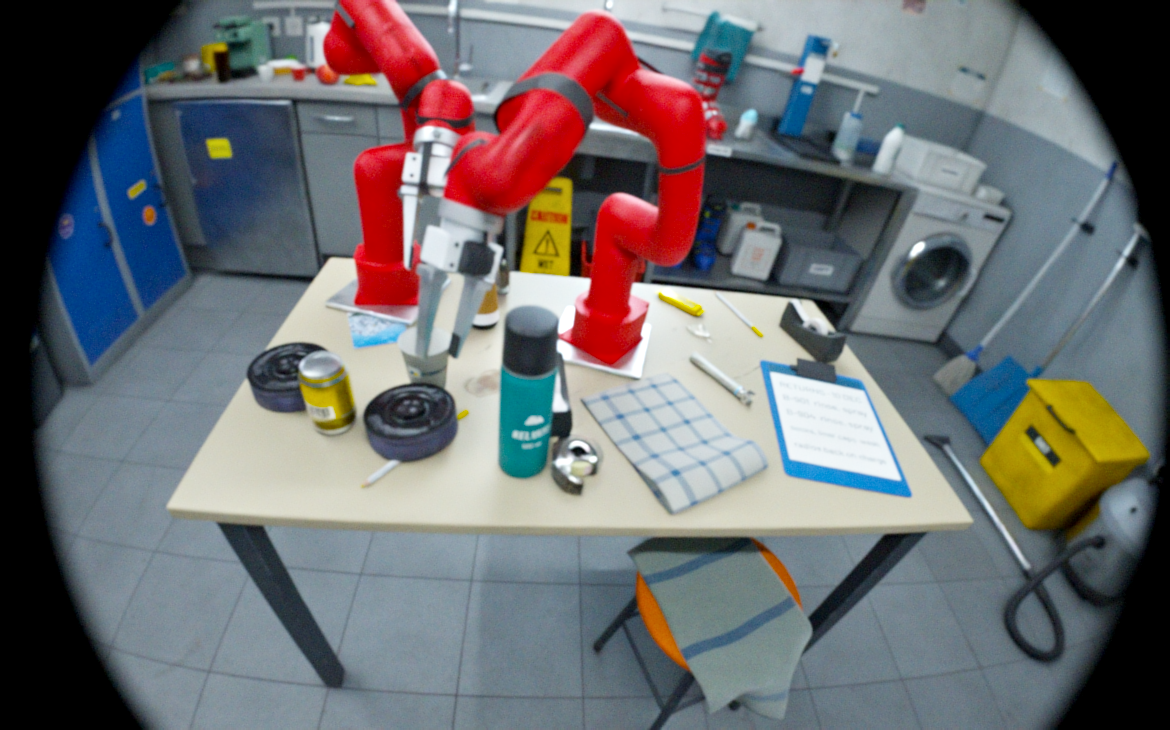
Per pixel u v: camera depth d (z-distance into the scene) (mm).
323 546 1332
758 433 849
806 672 1259
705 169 2679
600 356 924
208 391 1695
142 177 1728
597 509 678
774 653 830
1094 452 1490
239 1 1966
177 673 998
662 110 595
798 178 2728
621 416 819
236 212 2065
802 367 999
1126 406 1686
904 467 837
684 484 705
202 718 940
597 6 2151
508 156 508
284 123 1849
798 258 2475
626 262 837
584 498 689
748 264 2512
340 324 909
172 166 1932
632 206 779
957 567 1589
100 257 1566
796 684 1231
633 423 811
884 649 1332
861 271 2509
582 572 1402
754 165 2673
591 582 1382
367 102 1866
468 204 555
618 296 877
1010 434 1886
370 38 660
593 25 552
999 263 2402
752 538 1028
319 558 1303
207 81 1799
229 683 1016
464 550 1398
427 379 770
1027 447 1798
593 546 1472
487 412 790
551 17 2171
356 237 2233
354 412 706
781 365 1019
